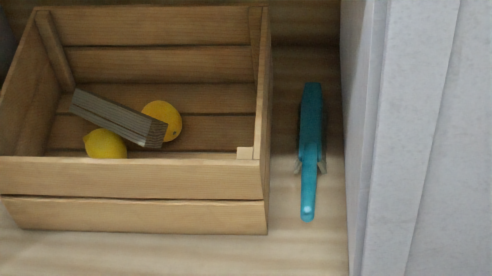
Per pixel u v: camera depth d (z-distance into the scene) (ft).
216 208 3.226
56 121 3.903
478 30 1.886
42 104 3.730
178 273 3.280
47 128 3.795
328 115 4.000
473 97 2.088
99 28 3.781
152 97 4.045
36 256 3.314
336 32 4.326
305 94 3.853
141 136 3.510
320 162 3.637
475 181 2.419
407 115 2.111
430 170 2.360
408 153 2.252
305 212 3.278
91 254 3.337
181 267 3.304
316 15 4.221
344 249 3.390
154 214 3.268
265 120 3.388
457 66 1.988
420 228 2.647
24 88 3.481
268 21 3.693
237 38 3.857
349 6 3.132
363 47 2.273
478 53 1.951
